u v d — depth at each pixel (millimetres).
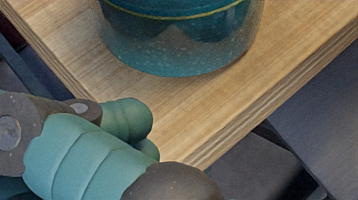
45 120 78
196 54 279
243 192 1056
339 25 327
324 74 630
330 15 331
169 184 69
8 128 78
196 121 289
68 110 88
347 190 561
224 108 293
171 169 72
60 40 324
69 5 341
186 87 302
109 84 304
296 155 603
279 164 1089
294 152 605
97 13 281
